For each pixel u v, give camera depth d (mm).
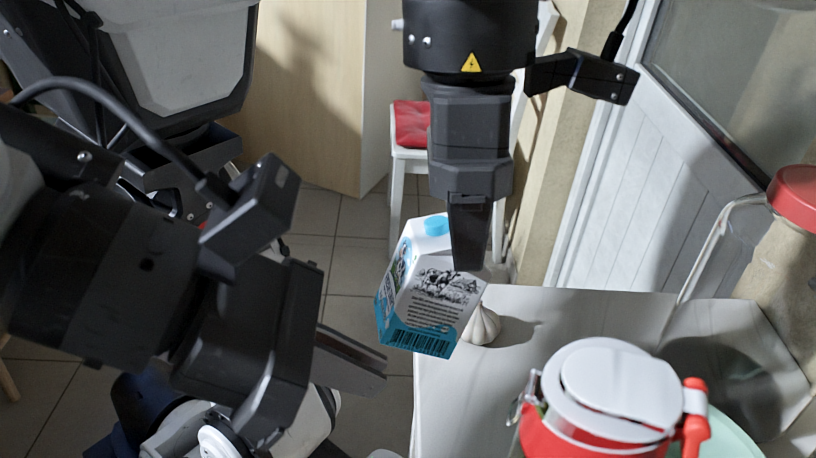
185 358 294
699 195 1113
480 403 560
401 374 1660
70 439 1416
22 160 274
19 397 1495
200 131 638
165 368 1191
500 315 663
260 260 346
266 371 297
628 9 352
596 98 366
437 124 355
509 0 323
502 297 689
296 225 2214
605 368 271
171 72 524
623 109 1481
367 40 2008
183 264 288
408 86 2501
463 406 556
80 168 305
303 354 314
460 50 332
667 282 1216
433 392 567
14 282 259
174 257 287
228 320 303
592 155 1611
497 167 350
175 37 511
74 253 264
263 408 292
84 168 304
